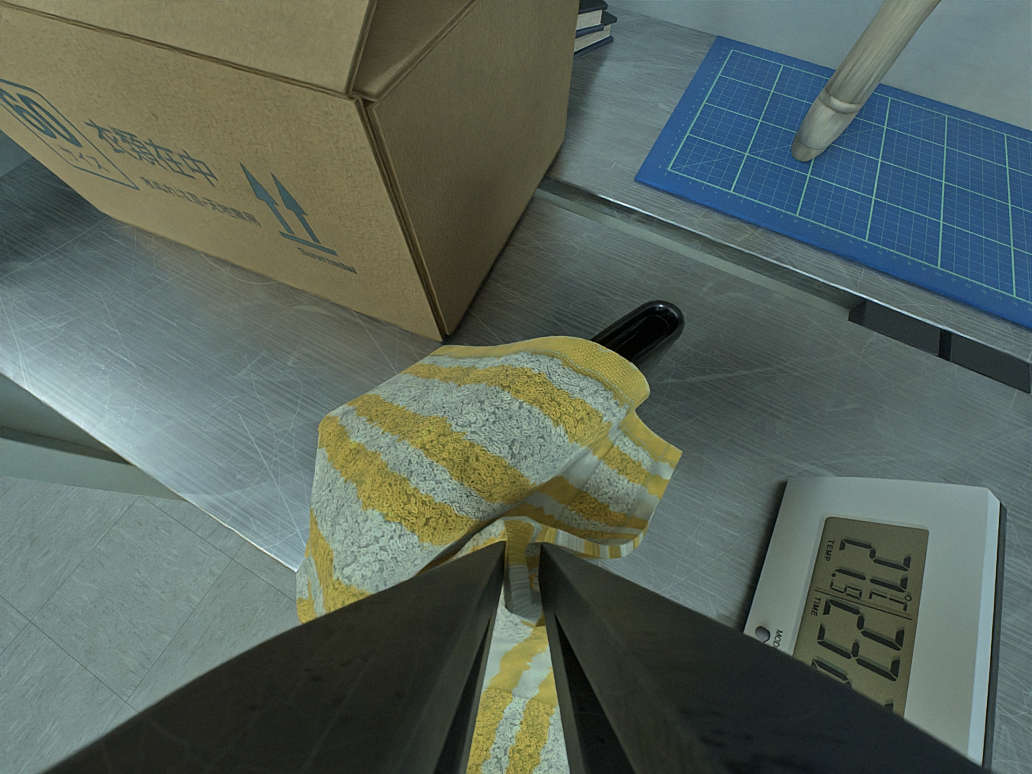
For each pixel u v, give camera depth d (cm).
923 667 11.3
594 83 33.1
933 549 12.8
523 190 24.6
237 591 83.6
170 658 78.3
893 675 11.9
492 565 6.8
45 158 21.2
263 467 19.0
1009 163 29.9
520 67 17.7
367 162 11.7
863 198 27.7
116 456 51.2
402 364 21.5
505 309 23.2
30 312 22.4
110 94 13.7
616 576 6.4
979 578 11.6
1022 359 22.8
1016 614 17.1
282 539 17.7
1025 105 32.6
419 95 11.9
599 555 12.1
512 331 22.6
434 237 16.0
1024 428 20.9
